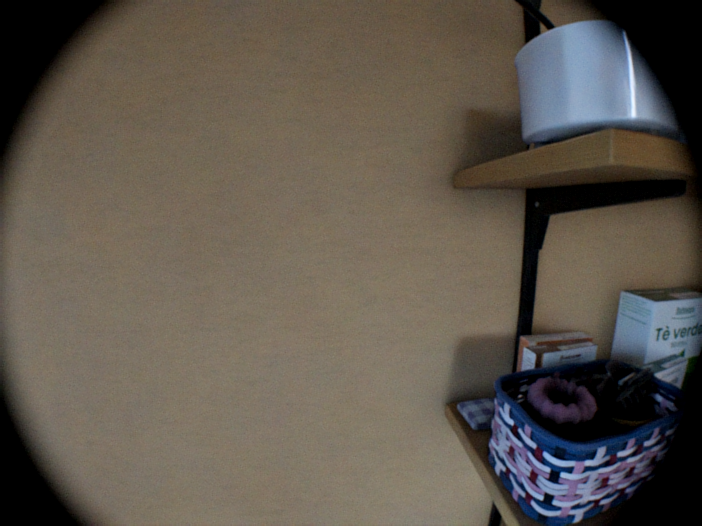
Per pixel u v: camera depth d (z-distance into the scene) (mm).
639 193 241
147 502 471
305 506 486
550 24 303
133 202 383
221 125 372
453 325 439
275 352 431
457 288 429
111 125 362
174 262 400
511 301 437
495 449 318
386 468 479
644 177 212
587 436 261
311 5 350
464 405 417
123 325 412
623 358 403
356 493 486
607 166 168
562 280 436
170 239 394
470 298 433
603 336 459
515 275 430
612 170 184
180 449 453
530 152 232
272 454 463
